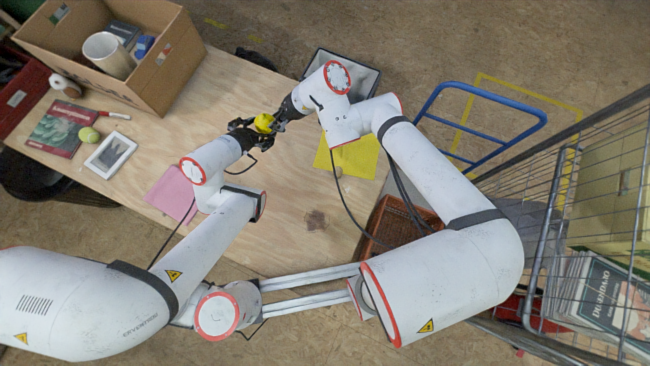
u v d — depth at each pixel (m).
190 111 1.163
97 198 1.679
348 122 0.608
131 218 1.905
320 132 1.138
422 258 0.350
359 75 1.712
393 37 2.390
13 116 1.919
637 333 0.759
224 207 0.612
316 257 0.990
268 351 1.671
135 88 0.971
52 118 1.134
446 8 2.493
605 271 0.808
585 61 2.331
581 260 0.836
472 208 0.409
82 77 1.068
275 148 1.115
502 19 2.460
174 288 0.396
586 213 0.902
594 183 0.920
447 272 0.334
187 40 1.110
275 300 1.757
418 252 0.360
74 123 1.128
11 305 0.319
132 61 0.963
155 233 1.876
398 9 2.485
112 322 0.331
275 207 1.043
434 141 2.098
